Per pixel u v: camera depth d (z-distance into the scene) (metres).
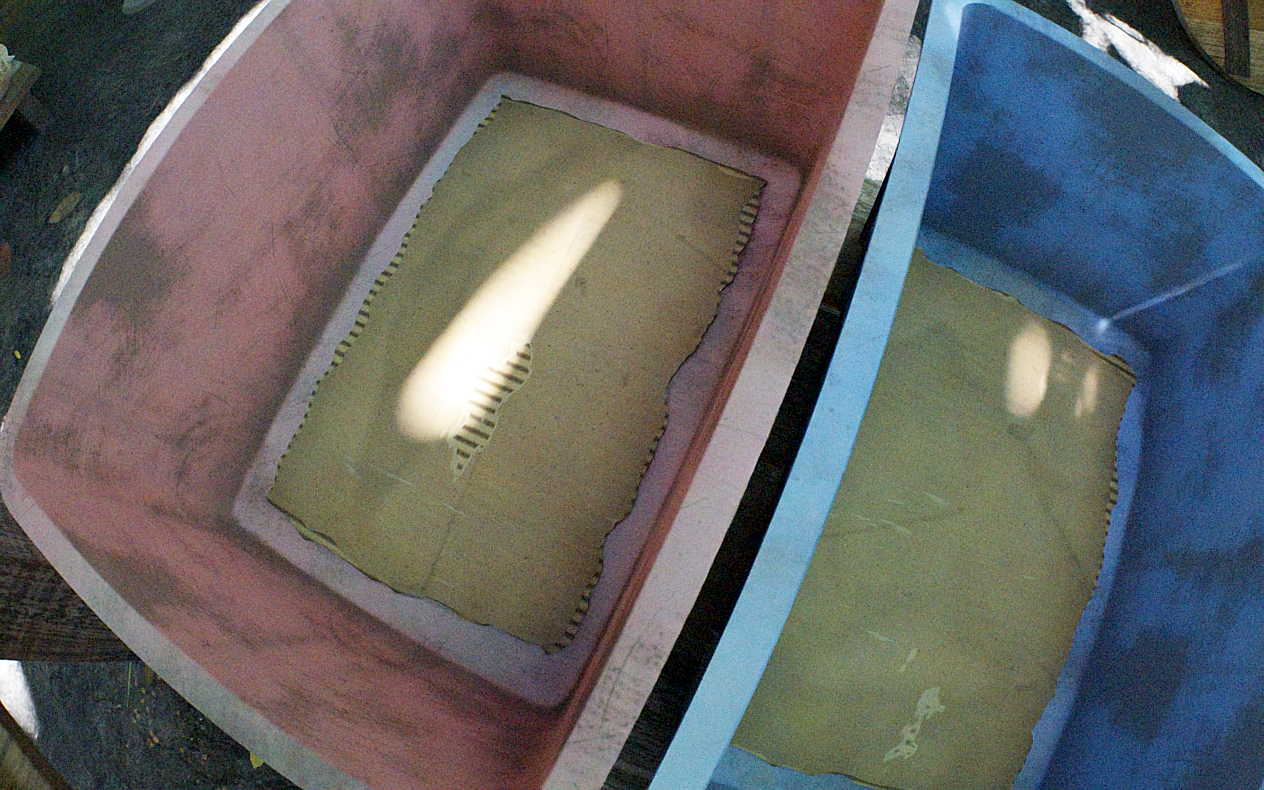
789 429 0.343
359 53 0.286
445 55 0.352
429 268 0.364
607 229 0.366
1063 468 0.321
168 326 0.246
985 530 0.314
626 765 0.298
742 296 0.359
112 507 0.224
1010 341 0.342
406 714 0.212
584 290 0.358
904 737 0.286
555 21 0.348
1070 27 0.796
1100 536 0.308
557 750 0.161
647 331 0.350
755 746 0.290
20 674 0.556
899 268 0.181
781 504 0.164
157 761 0.536
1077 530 0.310
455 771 0.184
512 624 0.310
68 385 0.198
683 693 0.307
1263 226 0.209
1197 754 0.170
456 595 0.315
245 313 0.293
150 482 0.262
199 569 0.230
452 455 0.335
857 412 0.170
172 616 0.173
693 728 0.149
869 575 0.311
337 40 0.267
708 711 0.150
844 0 0.256
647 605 0.158
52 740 0.532
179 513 0.279
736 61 0.323
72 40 0.902
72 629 0.240
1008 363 0.339
